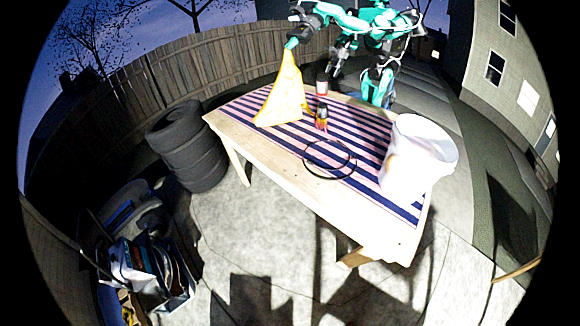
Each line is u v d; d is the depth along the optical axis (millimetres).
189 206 1327
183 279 728
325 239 1042
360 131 621
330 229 1093
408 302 547
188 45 2353
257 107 864
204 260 956
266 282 849
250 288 817
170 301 577
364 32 440
